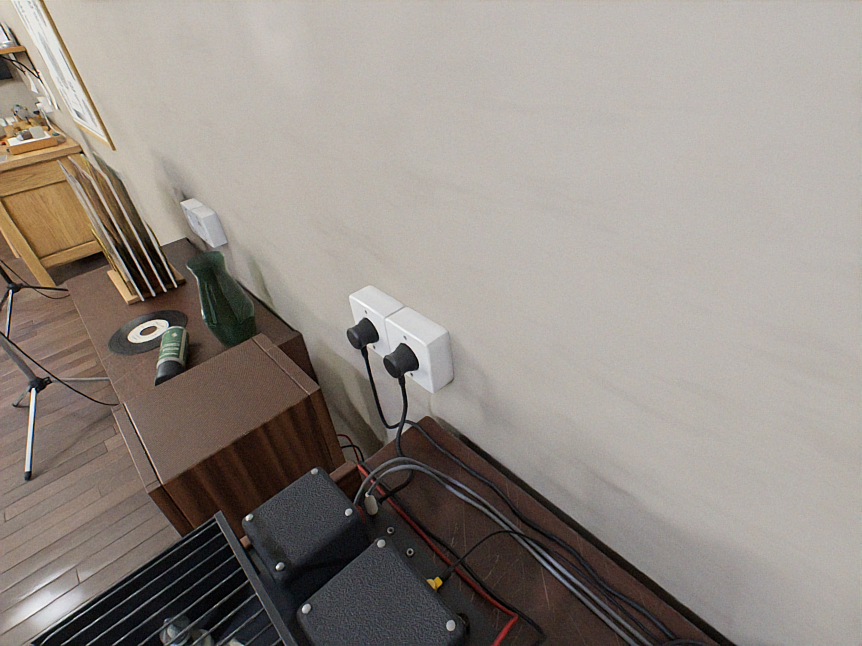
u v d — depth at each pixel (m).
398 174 0.492
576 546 0.496
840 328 0.251
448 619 0.297
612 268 0.344
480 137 0.382
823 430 0.283
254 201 0.879
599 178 0.318
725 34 0.231
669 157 0.277
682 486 0.391
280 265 0.939
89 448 1.828
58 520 1.574
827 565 0.323
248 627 0.391
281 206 0.787
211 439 0.616
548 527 0.515
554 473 0.530
